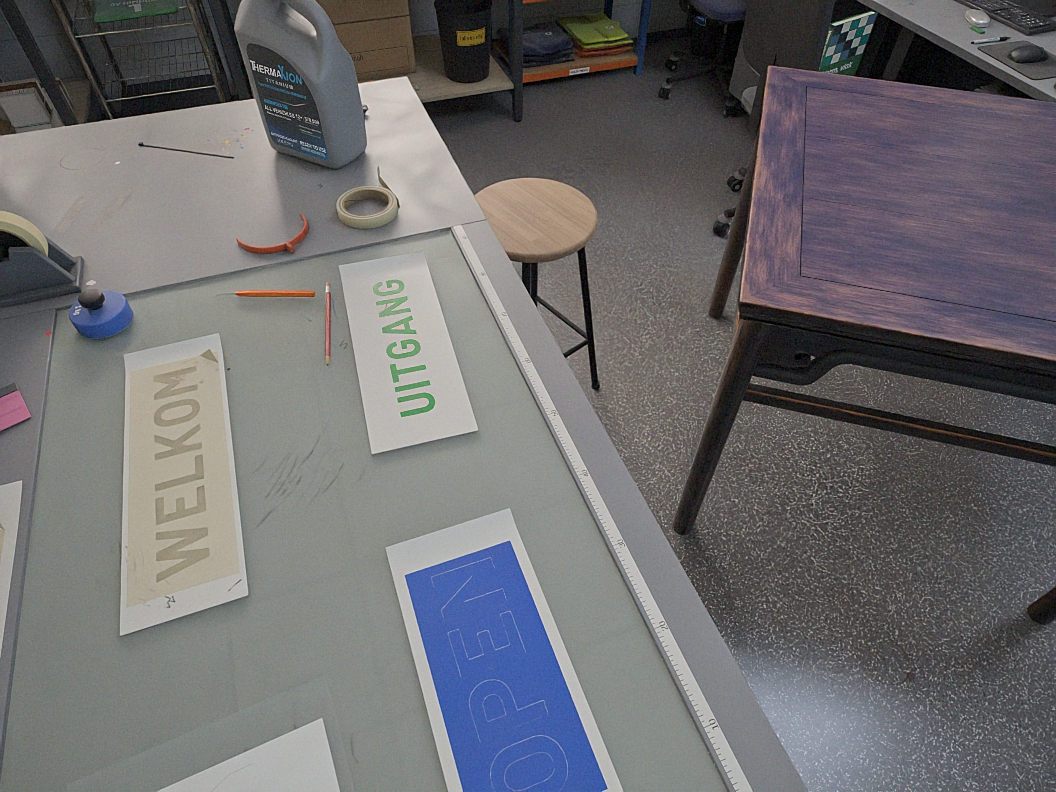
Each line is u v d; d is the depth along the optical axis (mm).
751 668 1543
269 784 586
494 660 659
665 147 3060
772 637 1591
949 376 1187
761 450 1949
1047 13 2183
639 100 3355
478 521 753
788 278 1176
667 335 2256
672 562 731
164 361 913
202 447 820
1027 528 1794
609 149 3041
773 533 1772
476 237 1107
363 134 1240
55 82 2408
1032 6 2221
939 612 1638
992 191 1368
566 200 1675
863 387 2117
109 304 945
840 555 1734
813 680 1528
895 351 1190
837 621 1619
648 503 1826
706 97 3388
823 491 1861
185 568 717
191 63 3158
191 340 930
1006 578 1699
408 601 697
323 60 1094
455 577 715
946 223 1292
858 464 1922
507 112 3252
